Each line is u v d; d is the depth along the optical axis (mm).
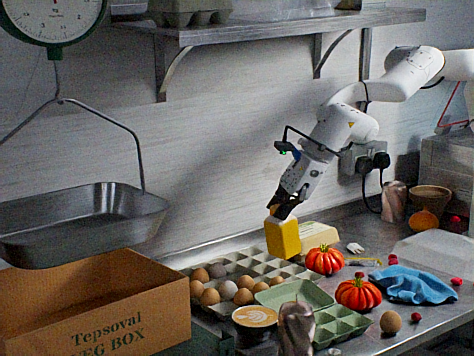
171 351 1436
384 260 1931
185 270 1827
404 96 1753
